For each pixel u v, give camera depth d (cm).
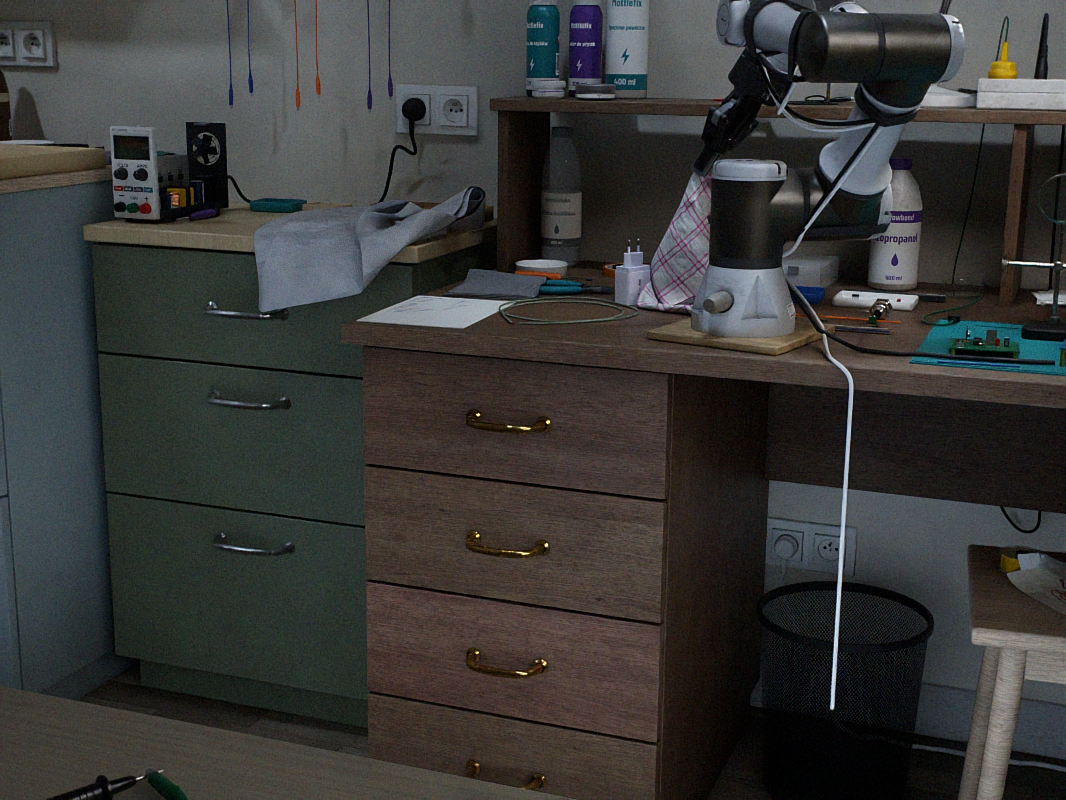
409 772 75.6
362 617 236.4
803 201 177.9
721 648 220.5
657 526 183.9
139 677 265.7
